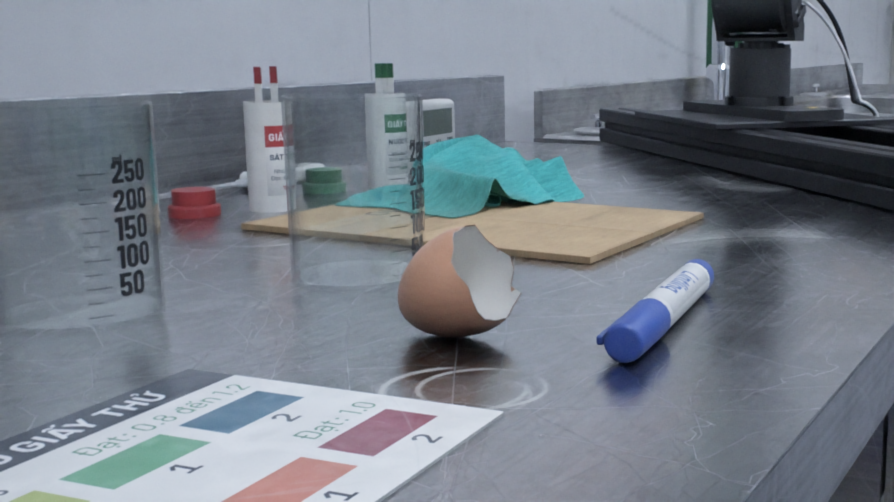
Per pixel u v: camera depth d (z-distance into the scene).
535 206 0.791
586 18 1.685
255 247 0.657
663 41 1.969
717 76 1.882
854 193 0.838
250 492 0.299
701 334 0.464
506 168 0.826
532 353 0.435
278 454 0.326
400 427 0.349
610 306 0.512
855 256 0.632
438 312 0.436
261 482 0.306
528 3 1.520
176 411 0.364
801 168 0.921
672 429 0.350
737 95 1.117
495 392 0.387
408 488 0.304
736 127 1.024
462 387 0.393
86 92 0.891
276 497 0.296
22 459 0.324
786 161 0.944
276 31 1.080
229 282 0.562
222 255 0.632
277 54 1.084
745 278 0.573
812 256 0.631
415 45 1.289
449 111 1.059
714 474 0.314
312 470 0.314
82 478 0.310
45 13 0.853
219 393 0.383
